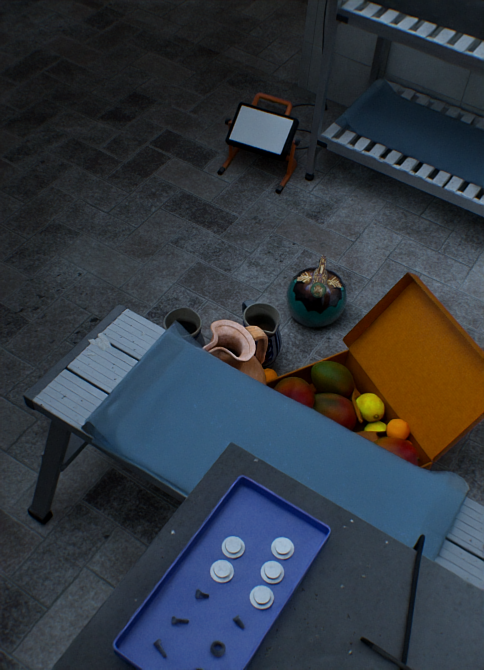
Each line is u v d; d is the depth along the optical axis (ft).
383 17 7.200
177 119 9.545
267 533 3.248
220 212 8.540
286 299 7.508
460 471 6.664
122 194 8.642
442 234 8.501
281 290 7.865
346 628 3.029
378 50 8.924
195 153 9.154
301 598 3.094
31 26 10.684
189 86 9.992
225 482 3.397
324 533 3.255
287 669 2.922
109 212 8.450
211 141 9.310
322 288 6.989
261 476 3.425
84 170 8.863
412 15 7.213
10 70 10.011
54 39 10.512
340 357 7.039
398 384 6.627
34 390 5.008
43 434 6.682
